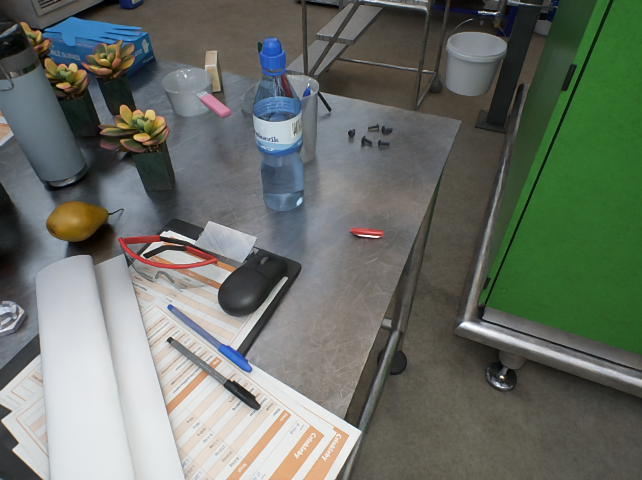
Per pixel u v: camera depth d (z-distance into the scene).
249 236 0.664
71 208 0.660
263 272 0.595
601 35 0.782
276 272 0.605
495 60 2.211
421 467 1.335
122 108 0.709
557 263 1.131
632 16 0.747
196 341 0.564
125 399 0.508
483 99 2.839
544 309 1.249
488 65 2.235
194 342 0.563
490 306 1.326
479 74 2.267
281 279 0.633
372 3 2.185
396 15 3.840
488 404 1.467
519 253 1.158
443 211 2.115
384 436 1.398
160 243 0.684
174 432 0.486
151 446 0.470
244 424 0.491
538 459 1.348
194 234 0.698
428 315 1.710
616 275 1.085
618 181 0.935
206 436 0.483
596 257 1.074
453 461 1.346
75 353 0.517
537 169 0.990
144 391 0.512
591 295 1.153
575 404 1.464
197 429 0.488
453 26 3.663
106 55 0.884
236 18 3.823
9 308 0.598
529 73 3.079
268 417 0.496
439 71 3.111
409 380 1.527
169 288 0.623
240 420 0.494
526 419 1.432
